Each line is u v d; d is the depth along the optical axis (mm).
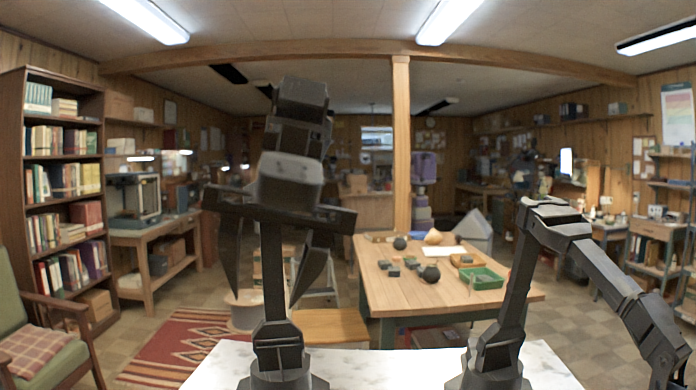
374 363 845
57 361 1237
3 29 1442
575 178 3842
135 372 1913
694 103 2001
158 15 1892
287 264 3373
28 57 1794
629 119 3035
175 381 1897
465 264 1859
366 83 4659
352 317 2000
